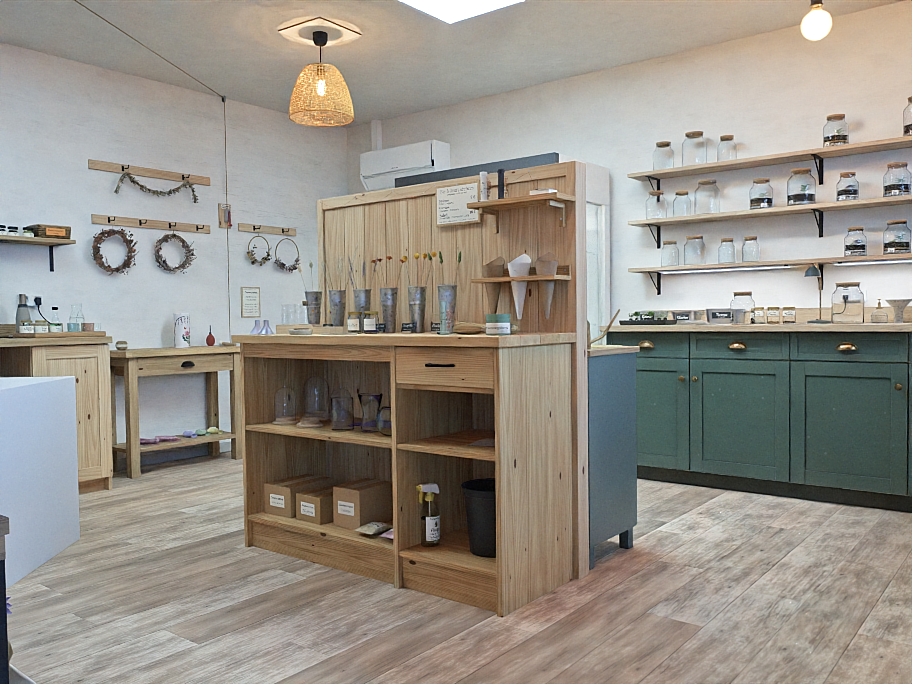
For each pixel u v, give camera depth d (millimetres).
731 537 3431
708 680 2096
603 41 4735
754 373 4194
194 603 2719
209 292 5744
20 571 2996
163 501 4264
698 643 2332
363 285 3564
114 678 2156
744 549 3254
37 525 3141
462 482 3127
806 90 4493
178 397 5553
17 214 4693
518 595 2625
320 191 6582
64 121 4906
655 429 4555
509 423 2572
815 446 4017
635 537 3451
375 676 2146
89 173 5034
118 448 4982
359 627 2488
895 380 3775
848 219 4381
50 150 4841
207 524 3770
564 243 2909
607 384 3092
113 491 4532
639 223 4932
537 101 5606
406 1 3999
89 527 3745
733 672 2141
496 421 2538
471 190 3139
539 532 2725
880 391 3824
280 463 3514
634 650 2290
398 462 2827
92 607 2694
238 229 5926
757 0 4146
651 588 2806
